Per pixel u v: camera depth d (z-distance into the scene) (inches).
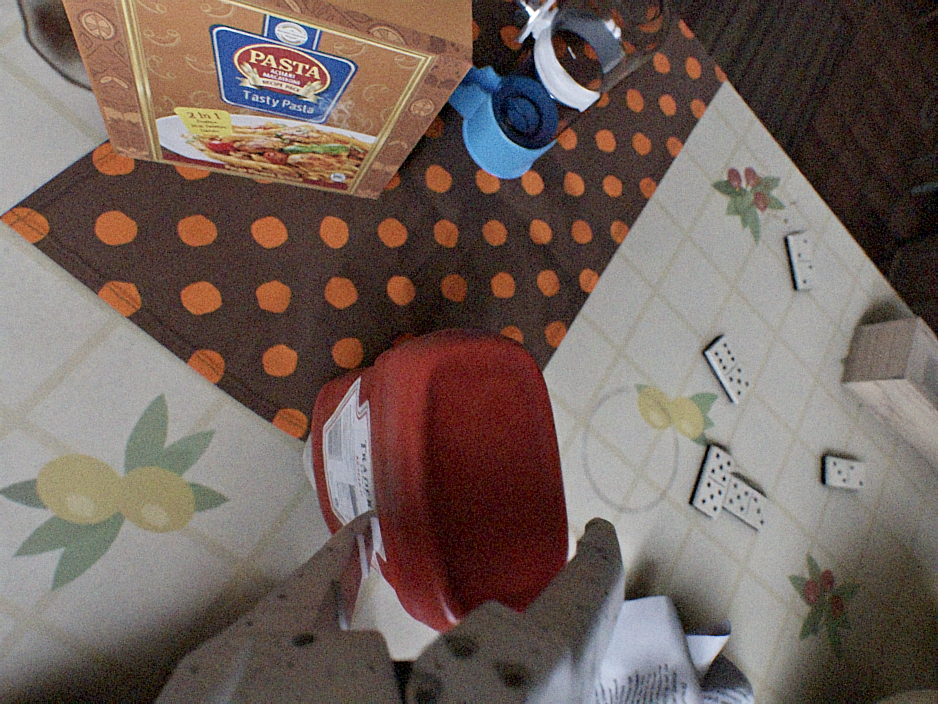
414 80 8.19
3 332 9.29
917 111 83.96
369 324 12.00
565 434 13.84
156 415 10.09
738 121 18.38
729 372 16.22
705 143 17.52
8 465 9.09
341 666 3.43
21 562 9.00
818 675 16.61
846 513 18.15
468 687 3.25
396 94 8.53
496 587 5.46
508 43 14.62
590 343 14.55
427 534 5.20
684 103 17.29
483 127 12.85
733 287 17.22
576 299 14.49
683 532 15.07
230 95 8.50
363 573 6.00
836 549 17.71
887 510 19.12
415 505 5.23
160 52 7.52
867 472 18.92
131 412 9.93
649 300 15.64
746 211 17.96
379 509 5.84
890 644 18.25
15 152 9.68
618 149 15.83
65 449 9.44
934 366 18.28
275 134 9.63
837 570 17.60
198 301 10.58
